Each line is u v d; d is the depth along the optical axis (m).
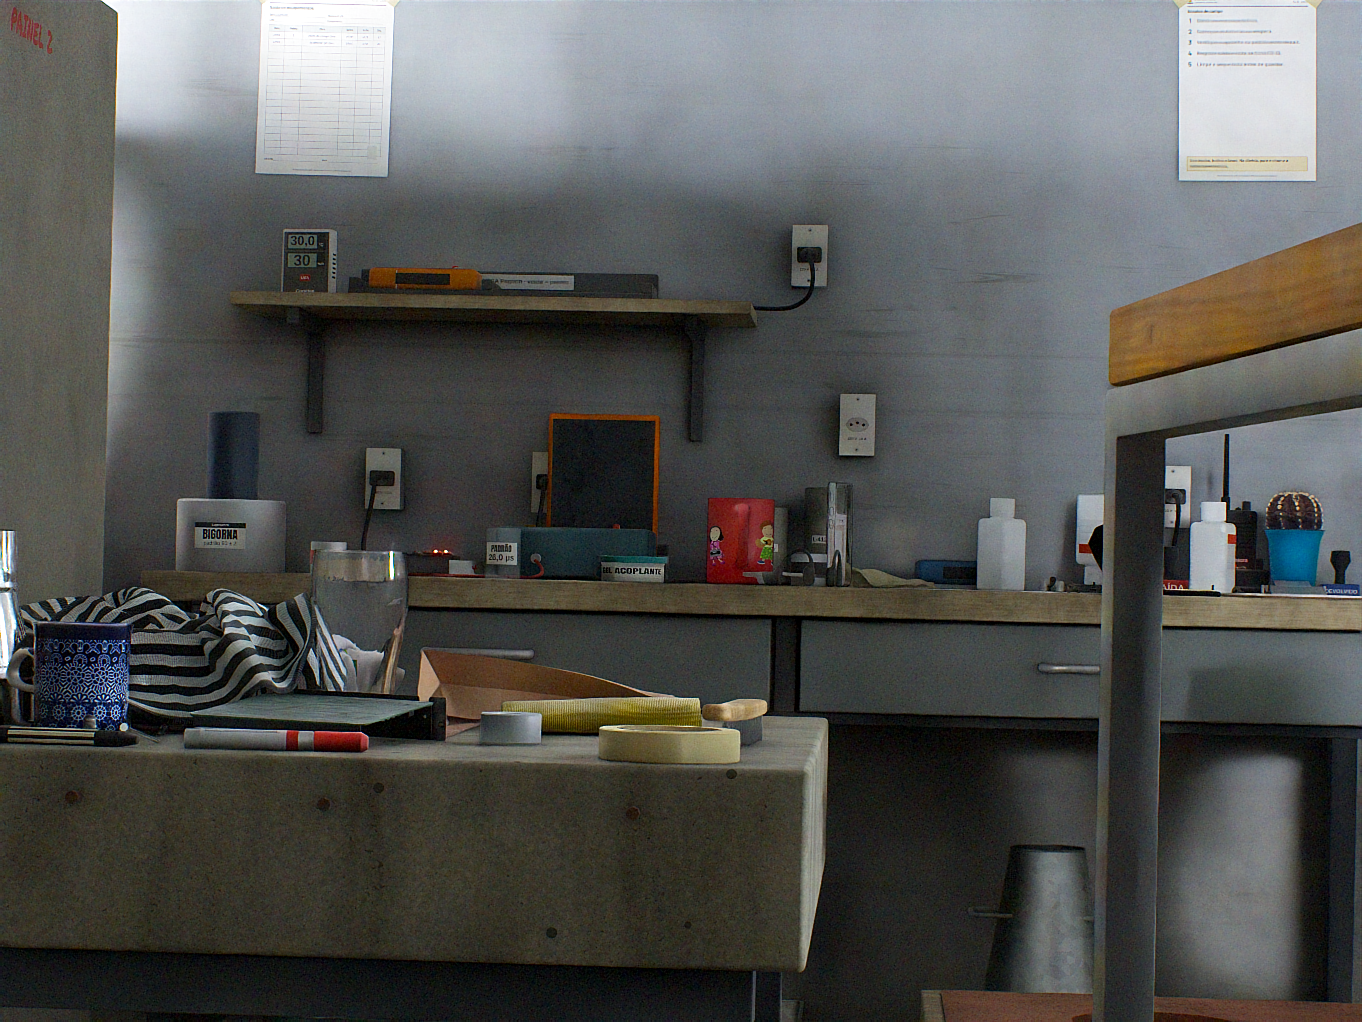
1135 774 1.436
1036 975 4.596
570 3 5.109
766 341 5.079
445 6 5.120
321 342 5.098
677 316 4.897
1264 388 1.193
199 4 5.144
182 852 2.434
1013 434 5.052
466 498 5.102
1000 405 5.055
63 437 4.137
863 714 4.390
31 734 2.494
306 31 5.131
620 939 2.412
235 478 4.484
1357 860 5.007
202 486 5.128
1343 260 1.099
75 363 4.189
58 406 4.108
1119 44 5.055
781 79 5.086
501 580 4.383
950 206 5.066
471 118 5.114
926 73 5.072
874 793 5.054
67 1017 4.228
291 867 2.428
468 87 5.116
